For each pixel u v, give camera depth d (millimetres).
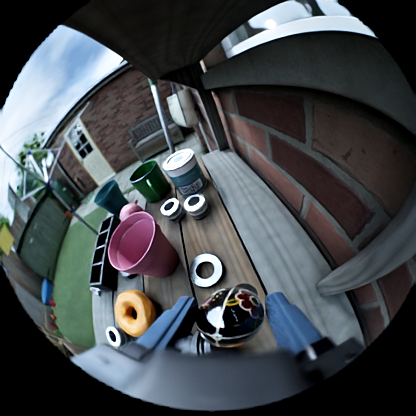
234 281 190
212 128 432
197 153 2484
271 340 98
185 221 315
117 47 55
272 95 162
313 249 176
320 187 154
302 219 233
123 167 3485
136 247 244
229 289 75
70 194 2963
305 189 193
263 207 274
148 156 3076
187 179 332
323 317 90
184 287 203
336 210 132
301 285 146
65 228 2368
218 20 68
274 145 233
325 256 176
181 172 316
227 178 375
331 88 53
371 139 55
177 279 218
